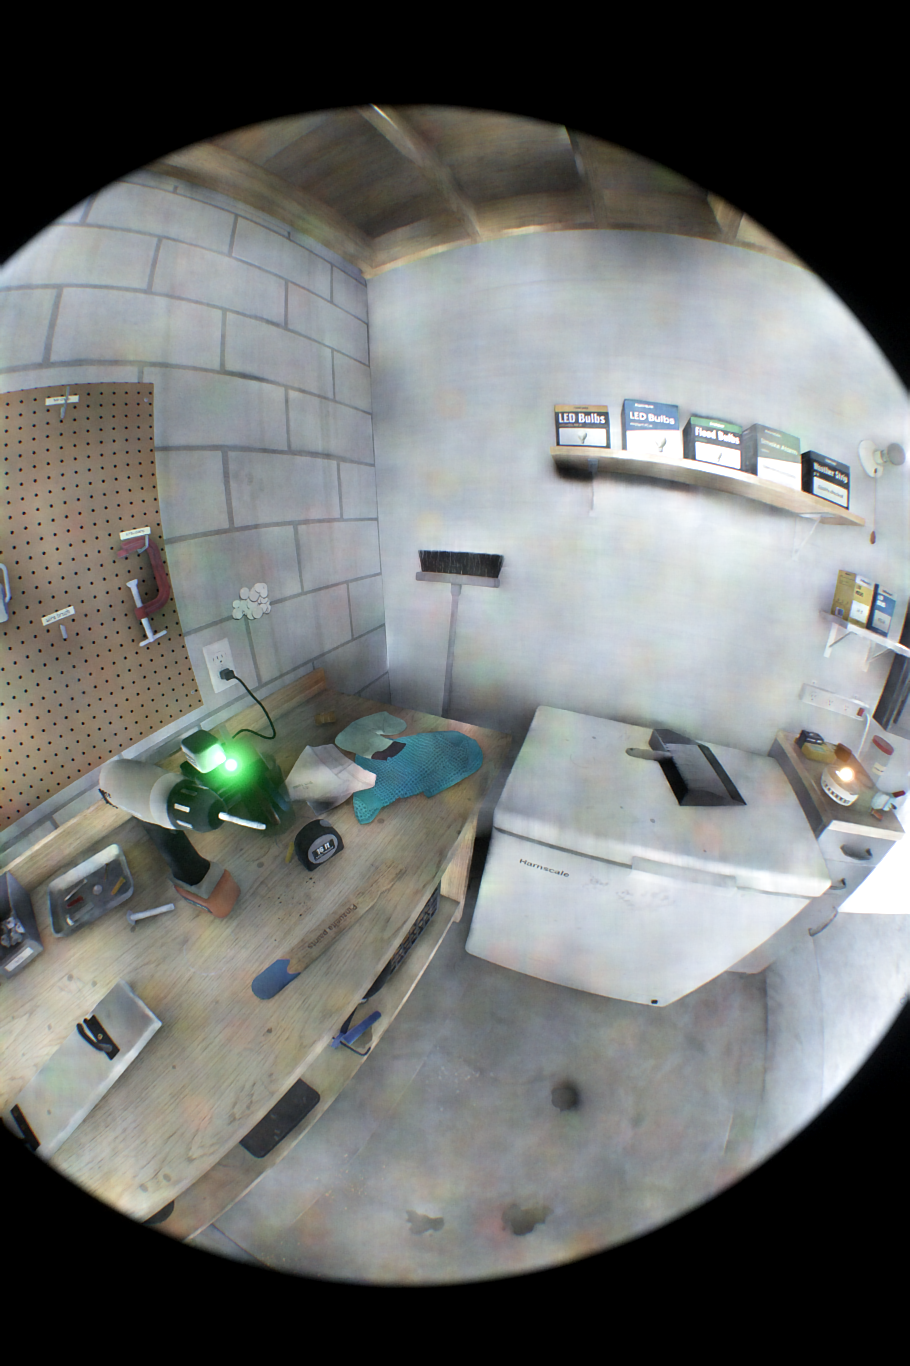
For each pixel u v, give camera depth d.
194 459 0.505
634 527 0.706
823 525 0.353
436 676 1.263
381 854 0.487
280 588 0.812
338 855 0.486
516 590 0.970
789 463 0.297
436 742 0.657
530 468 0.780
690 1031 0.503
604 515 0.736
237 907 0.390
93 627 0.417
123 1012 0.196
